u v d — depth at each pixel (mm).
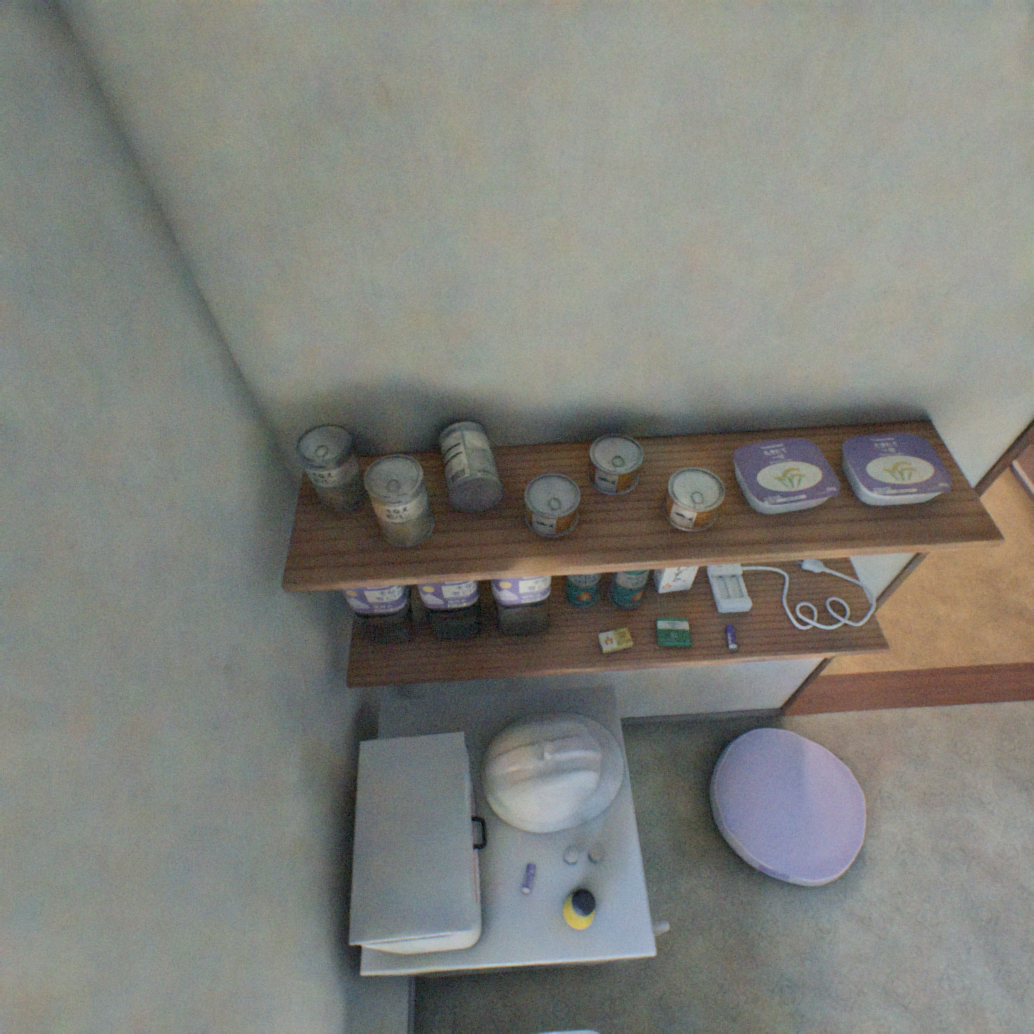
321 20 560
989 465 1126
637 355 884
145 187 658
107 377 575
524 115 630
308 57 581
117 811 551
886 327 867
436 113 625
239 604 819
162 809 618
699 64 603
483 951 1097
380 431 977
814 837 1846
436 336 839
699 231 740
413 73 596
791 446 943
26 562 466
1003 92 637
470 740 1311
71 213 540
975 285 820
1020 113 654
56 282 516
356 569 883
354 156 653
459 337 843
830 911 1837
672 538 896
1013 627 2340
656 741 2138
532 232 730
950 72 620
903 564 1395
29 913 448
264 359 854
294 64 585
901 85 627
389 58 585
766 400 967
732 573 1241
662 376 917
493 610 1241
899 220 742
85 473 537
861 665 2272
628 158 669
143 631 605
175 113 612
